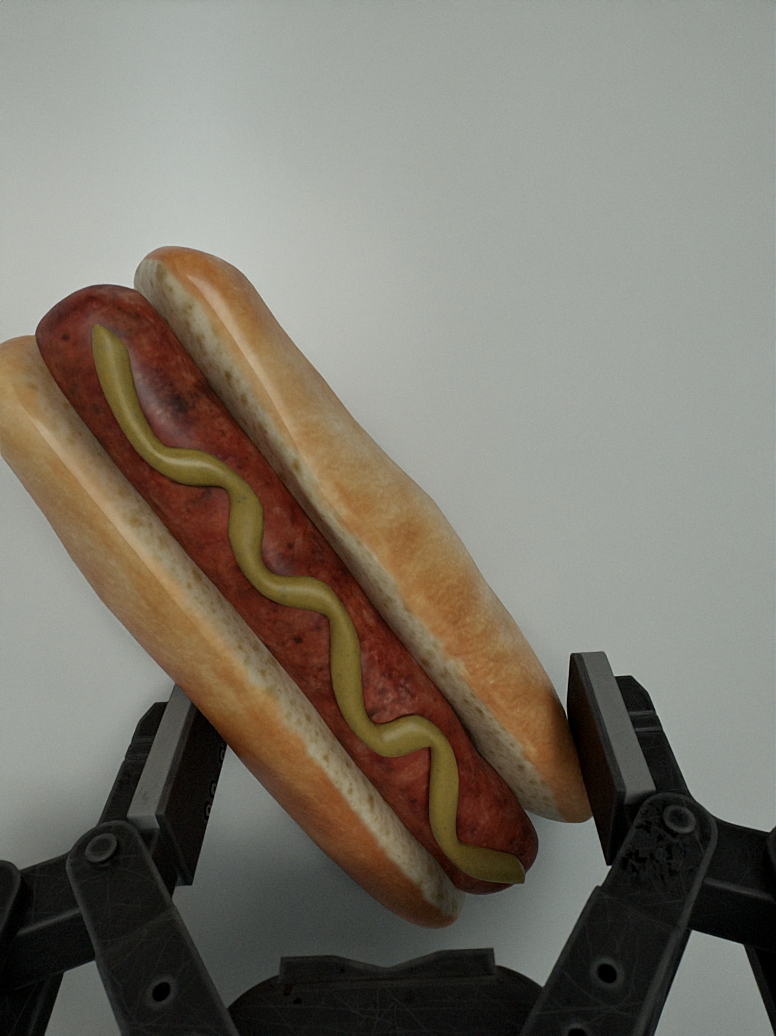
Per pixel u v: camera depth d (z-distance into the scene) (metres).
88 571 0.132
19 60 0.145
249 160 0.160
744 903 0.110
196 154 0.156
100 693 0.164
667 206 0.191
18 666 0.159
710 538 0.208
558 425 0.190
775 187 0.200
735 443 0.207
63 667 0.161
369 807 0.140
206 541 0.126
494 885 0.147
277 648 0.134
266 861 0.181
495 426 0.185
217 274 0.120
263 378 0.122
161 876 0.125
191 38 0.153
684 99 0.189
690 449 0.203
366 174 0.167
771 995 0.110
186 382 0.122
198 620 0.125
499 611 0.153
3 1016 0.115
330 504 0.127
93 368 0.115
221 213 0.159
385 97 0.167
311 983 0.099
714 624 0.213
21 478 0.124
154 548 0.123
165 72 0.153
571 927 0.211
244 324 0.121
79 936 0.117
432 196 0.173
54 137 0.148
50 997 0.119
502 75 0.174
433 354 0.177
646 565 0.203
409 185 0.171
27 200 0.148
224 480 0.119
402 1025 0.094
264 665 0.133
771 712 0.223
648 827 0.114
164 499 0.124
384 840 0.141
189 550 0.129
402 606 0.135
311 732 0.135
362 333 0.172
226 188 0.159
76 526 0.124
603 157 0.184
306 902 0.185
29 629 0.158
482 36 0.171
